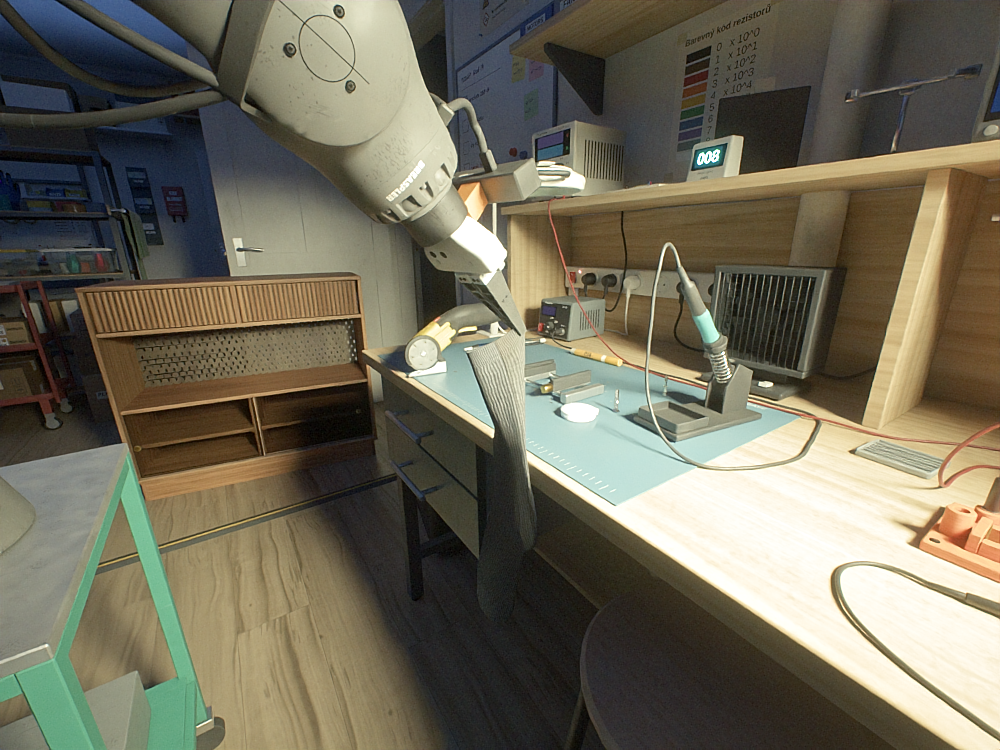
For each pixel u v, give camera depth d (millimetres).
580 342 1124
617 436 575
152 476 1812
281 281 1794
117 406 1685
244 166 2242
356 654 1125
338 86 244
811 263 752
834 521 399
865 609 304
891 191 702
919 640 280
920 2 652
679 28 962
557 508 818
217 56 224
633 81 1081
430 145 324
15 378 2399
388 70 255
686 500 435
